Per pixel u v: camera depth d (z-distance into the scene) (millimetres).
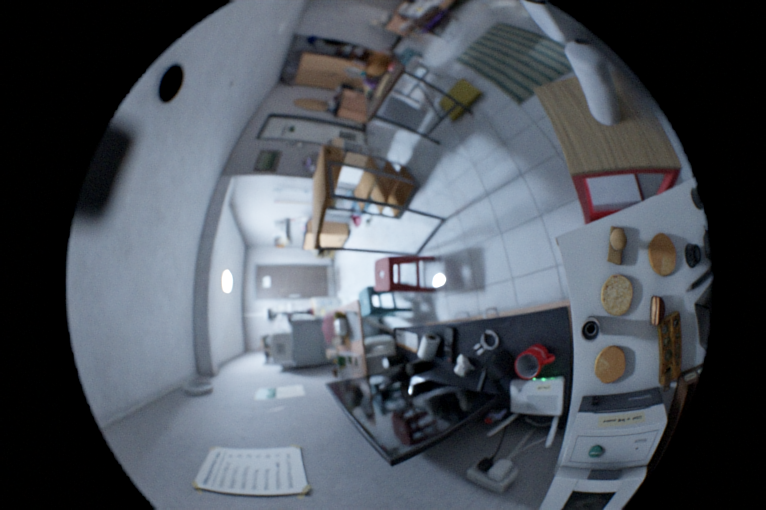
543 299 840
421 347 834
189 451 226
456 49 910
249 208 2522
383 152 2458
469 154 1205
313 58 1898
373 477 370
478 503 203
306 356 1983
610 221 161
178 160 646
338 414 837
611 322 168
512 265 1018
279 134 2256
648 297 98
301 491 271
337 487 317
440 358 832
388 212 2350
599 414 117
